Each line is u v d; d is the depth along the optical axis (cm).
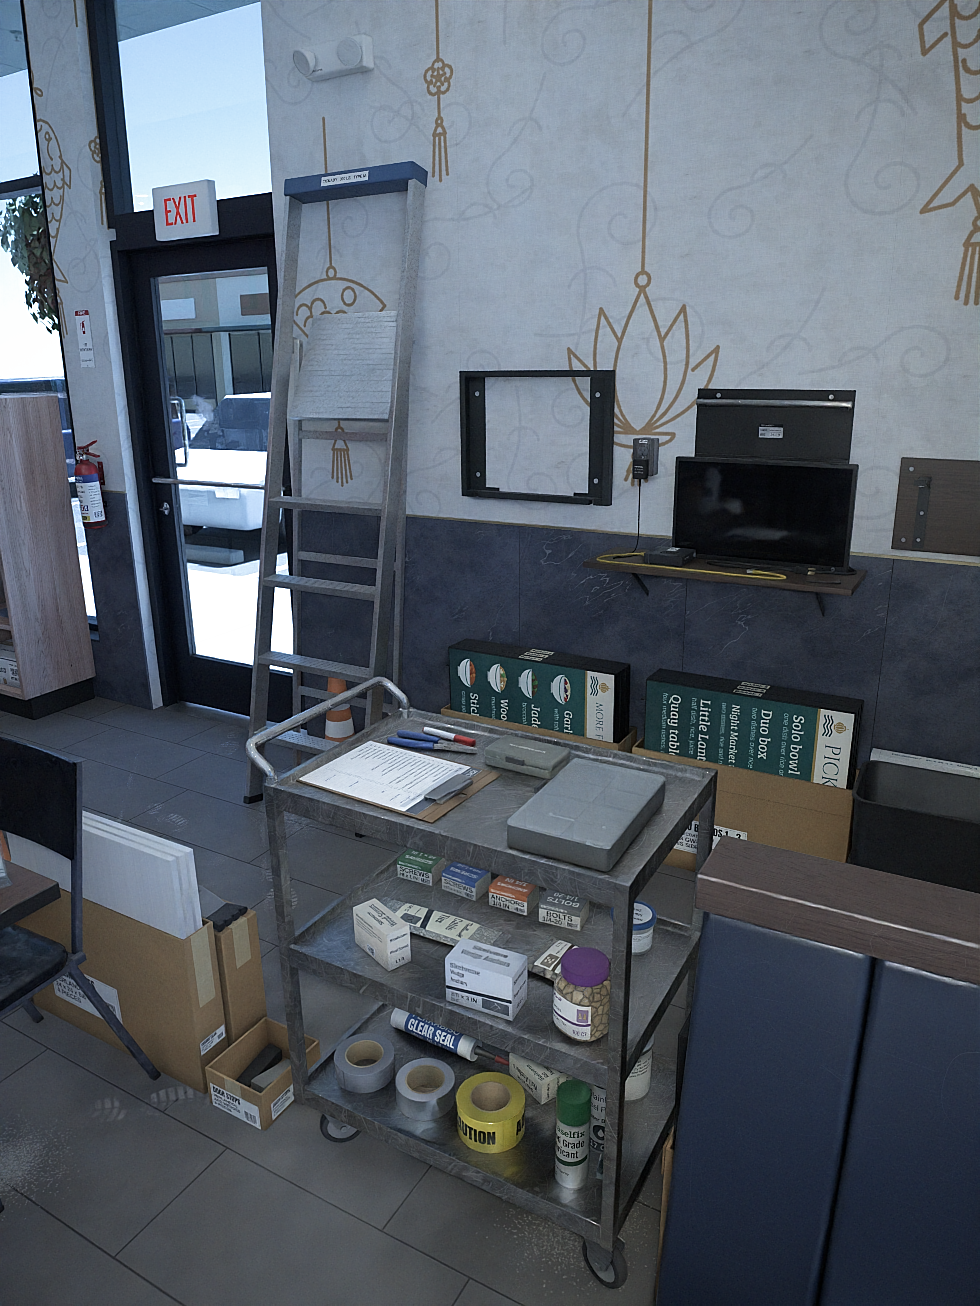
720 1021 103.2
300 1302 161.6
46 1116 203.2
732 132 254.5
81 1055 221.9
